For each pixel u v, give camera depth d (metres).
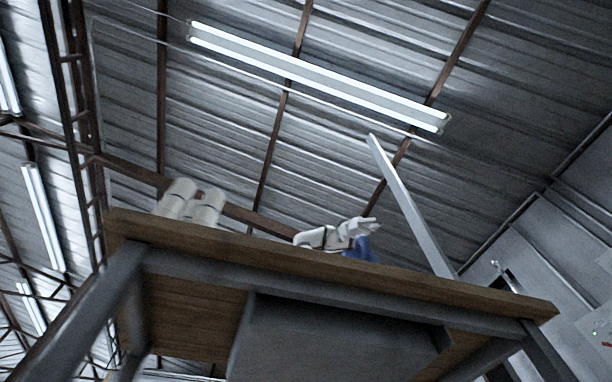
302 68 2.364
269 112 2.775
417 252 3.183
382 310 0.657
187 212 0.830
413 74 2.304
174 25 2.582
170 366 6.501
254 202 3.298
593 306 1.888
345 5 2.182
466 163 2.553
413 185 2.786
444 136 2.508
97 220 4.262
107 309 0.466
